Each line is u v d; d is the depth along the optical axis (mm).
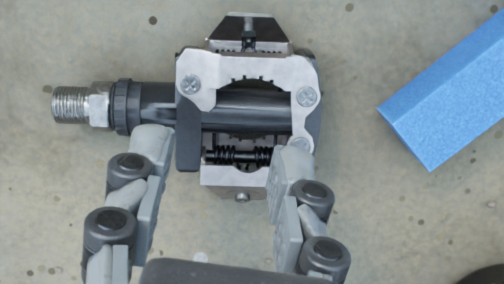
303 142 216
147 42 229
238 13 213
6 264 257
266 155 227
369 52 233
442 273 264
